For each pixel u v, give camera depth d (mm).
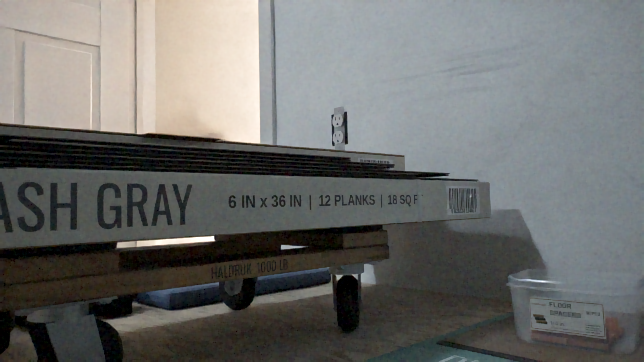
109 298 445
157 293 892
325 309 854
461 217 788
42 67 1859
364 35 1150
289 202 553
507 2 904
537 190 857
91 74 1984
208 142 695
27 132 546
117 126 2040
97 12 2010
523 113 878
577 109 814
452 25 985
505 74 903
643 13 750
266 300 948
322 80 1247
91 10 1994
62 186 397
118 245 2015
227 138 2538
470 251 945
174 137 651
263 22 1405
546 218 845
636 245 749
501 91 908
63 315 425
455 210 777
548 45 850
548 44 850
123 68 2072
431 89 1016
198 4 2470
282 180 548
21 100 1809
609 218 776
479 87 940
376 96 1120
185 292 890
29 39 1839
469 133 952
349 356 585
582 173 806
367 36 1144
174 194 461
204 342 661
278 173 554
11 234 371
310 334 690
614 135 774
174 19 2378
